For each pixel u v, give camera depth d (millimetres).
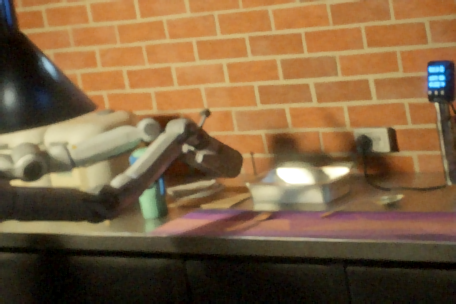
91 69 4735
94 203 3629
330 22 4121
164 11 4487
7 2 1936
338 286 3526
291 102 4268
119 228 3968
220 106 4433
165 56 4524
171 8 4467
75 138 4194
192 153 4100
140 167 3782
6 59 1918
